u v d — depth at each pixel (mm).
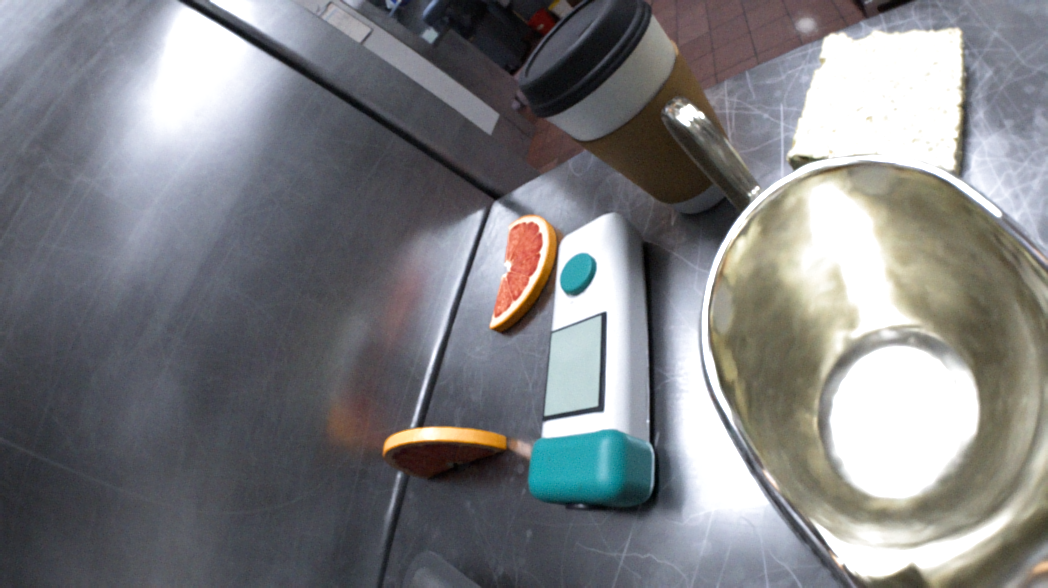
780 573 100
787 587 96
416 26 4231
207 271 233
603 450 141
